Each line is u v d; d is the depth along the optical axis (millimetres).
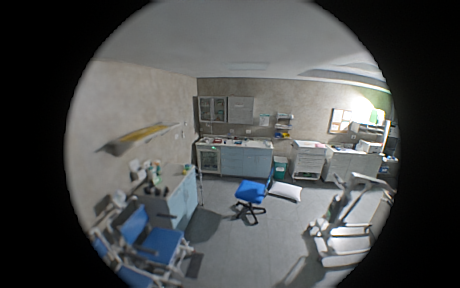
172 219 1806
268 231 2301
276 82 3338
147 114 1938
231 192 3234
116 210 1482
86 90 1052
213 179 3707
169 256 1405
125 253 1157
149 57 1351
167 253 1433
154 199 1694
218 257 1891
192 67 2074
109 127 1363
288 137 3568
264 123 3715
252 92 3494
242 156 3501
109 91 1310
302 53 1179
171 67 2008
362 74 2376
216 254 1931
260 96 3502
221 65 1938
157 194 1689
